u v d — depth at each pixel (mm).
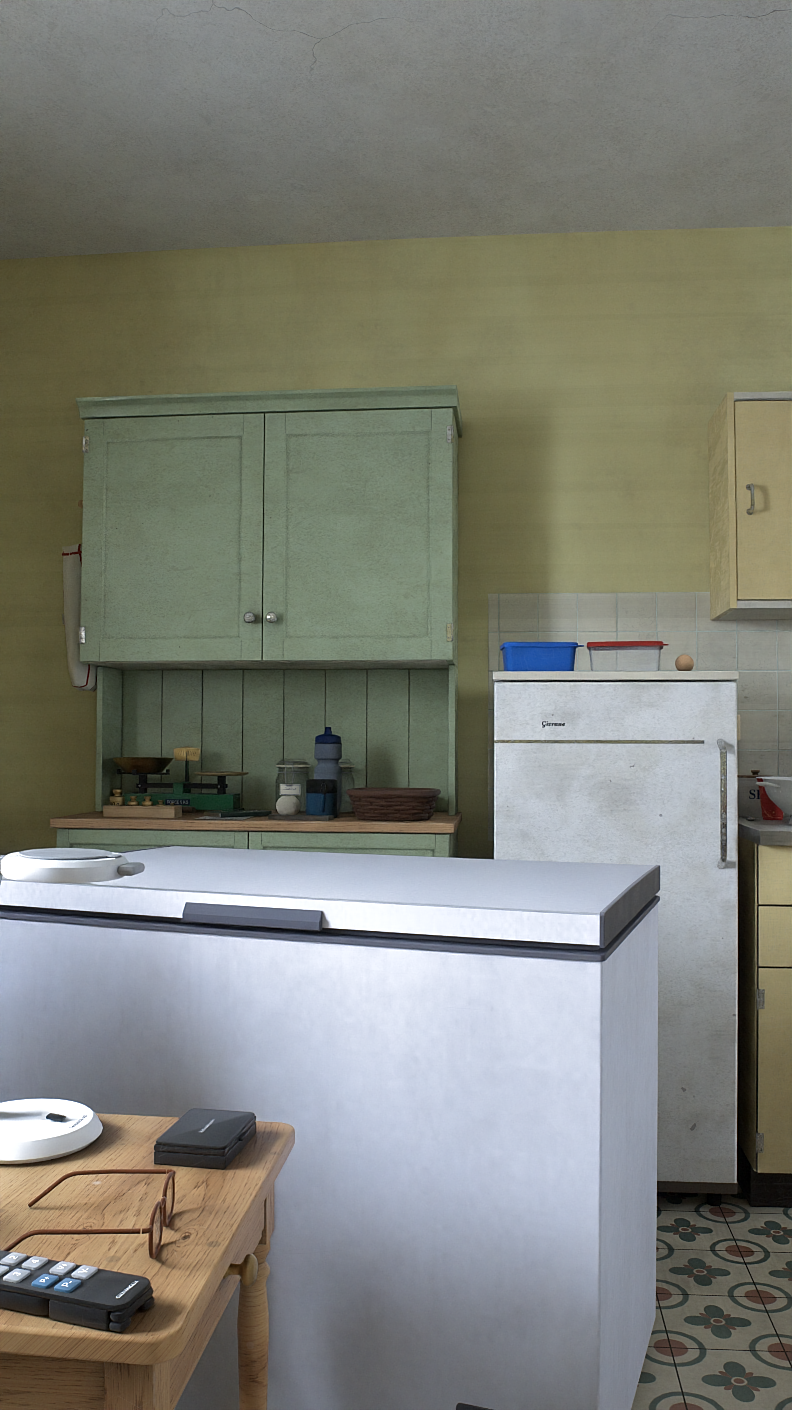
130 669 3240
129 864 1235
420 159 2775
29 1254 961
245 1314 1255
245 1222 1049
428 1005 1512
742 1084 2634
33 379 3326
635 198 2967
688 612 3102
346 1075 1550
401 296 3219
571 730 2537
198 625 2941
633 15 2196
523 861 2069
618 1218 1556
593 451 3145
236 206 3025
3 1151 1165
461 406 3189
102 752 3087
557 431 3158
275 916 1583
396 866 1957
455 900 1548
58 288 3329
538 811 2538
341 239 3230
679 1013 2489
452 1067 1497
